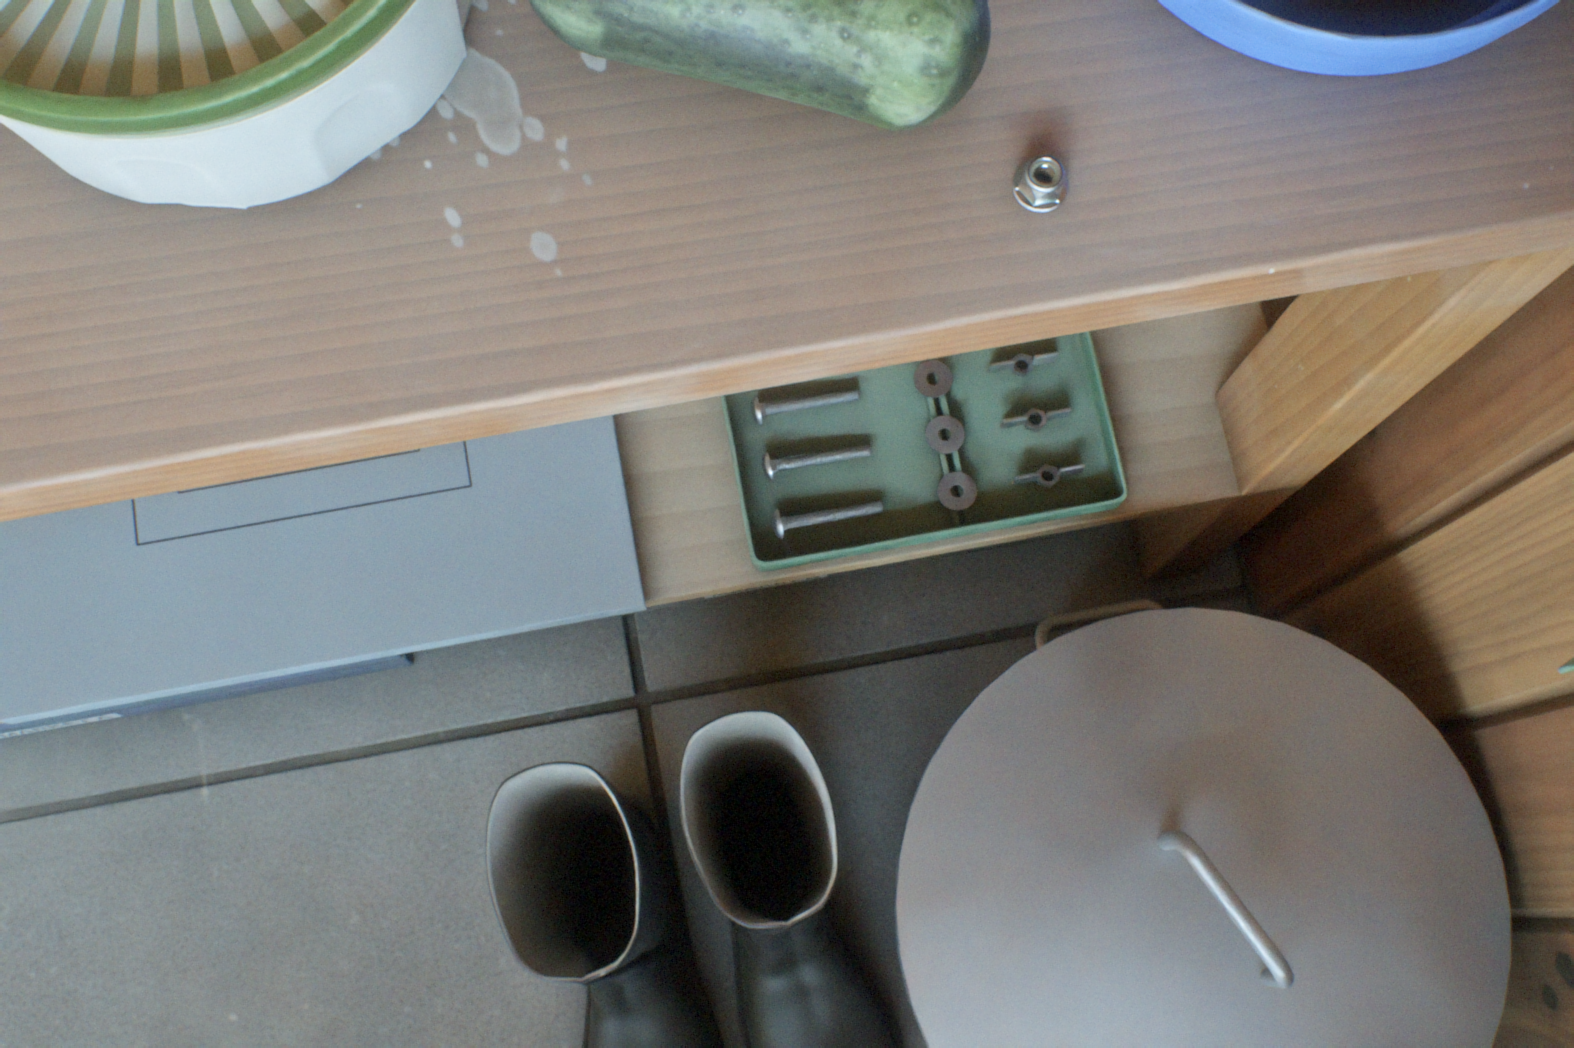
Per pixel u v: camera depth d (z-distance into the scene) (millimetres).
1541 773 923
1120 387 1098
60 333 518
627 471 1086
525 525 1060
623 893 1286
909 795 1337
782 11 490
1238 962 922
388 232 525
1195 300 537
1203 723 963
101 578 1053
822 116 533
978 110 534
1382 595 1101
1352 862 940
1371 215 526
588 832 1293
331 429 511
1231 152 530
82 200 527
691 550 1075
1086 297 520
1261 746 958
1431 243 526
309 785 1339
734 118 533
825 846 1081
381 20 457
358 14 453
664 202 527
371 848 1328
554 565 1054
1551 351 832
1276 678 979
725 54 502
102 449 509
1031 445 1087
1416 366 839
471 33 540
